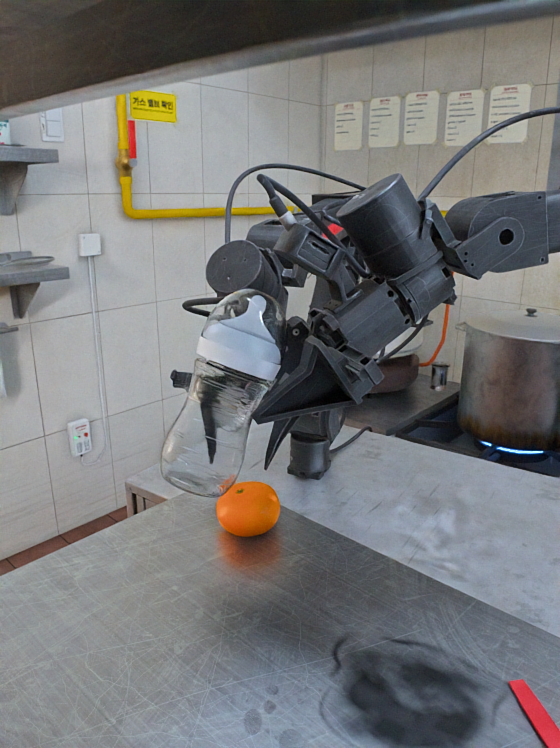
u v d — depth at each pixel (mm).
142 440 2250
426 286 461
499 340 1674
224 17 124
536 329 1657
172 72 141
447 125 2221
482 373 1745
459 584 619
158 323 2186
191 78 147
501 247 449
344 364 422
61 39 170
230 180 2296
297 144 2539
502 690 416
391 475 862
